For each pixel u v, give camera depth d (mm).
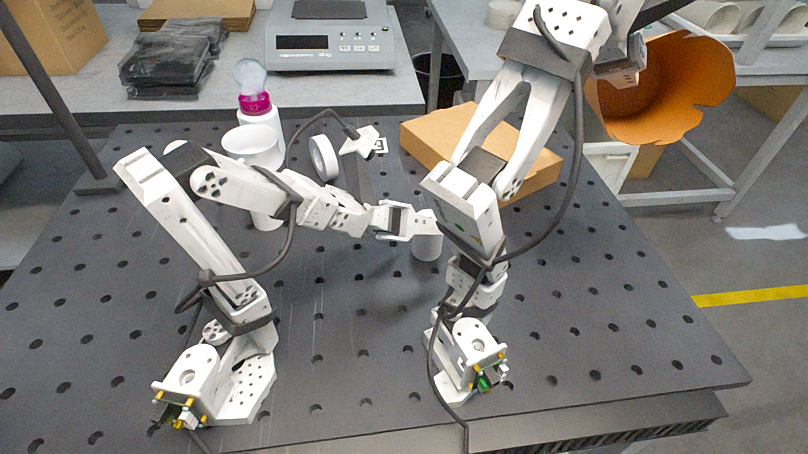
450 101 2237
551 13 261
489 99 292
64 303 482
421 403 418
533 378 443
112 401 405
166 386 338
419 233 479
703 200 1672
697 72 402
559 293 530
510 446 396
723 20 1373
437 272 553
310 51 1032
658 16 292
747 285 1541
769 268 1609
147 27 1210
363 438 395
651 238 1700
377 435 397
